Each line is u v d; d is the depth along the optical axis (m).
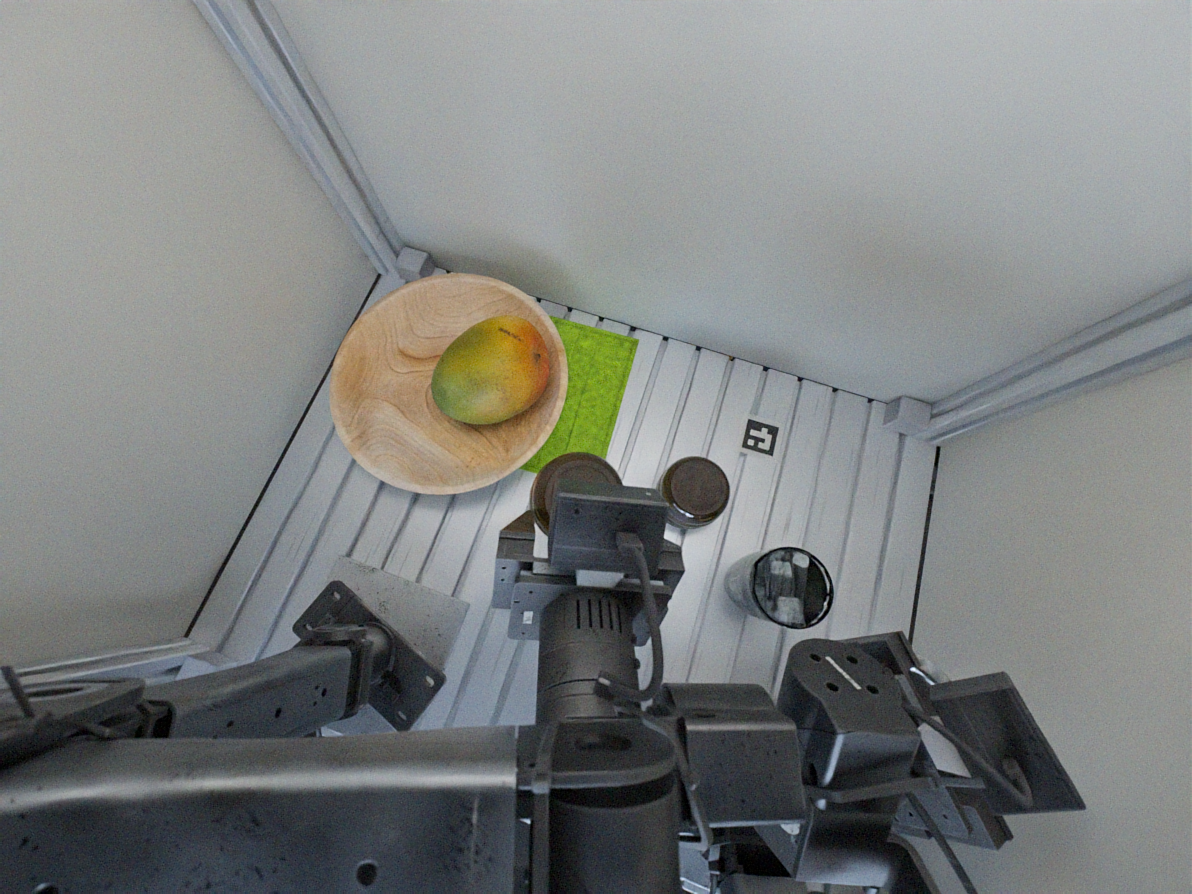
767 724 0.233
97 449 0.422
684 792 0.226
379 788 0.157
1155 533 0.361
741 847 0.389
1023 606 0.448
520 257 0.631
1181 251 0.343
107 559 0.462
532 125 0.431
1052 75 0.277
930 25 0.275
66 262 0.359
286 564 0.609
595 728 0.204
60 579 0.427
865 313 0.511
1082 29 0.255
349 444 0.584
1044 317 0.437
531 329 0.572
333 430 0.668
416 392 0.652
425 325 0.671
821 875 0.274
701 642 0.578
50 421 0.381
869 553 0.605
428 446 0.626
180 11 0.377
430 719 0.558
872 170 0.365
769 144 0.373
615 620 0.292
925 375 0.575
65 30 0.319
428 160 0.519
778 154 0.378
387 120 0.485
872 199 0.387
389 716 0.542
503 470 0.573
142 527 0.487
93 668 0.447
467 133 0.465
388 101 0.461
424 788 0.157
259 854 0.149
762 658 0.572
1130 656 0.351
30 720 0.155
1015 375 0.500
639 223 0.500
